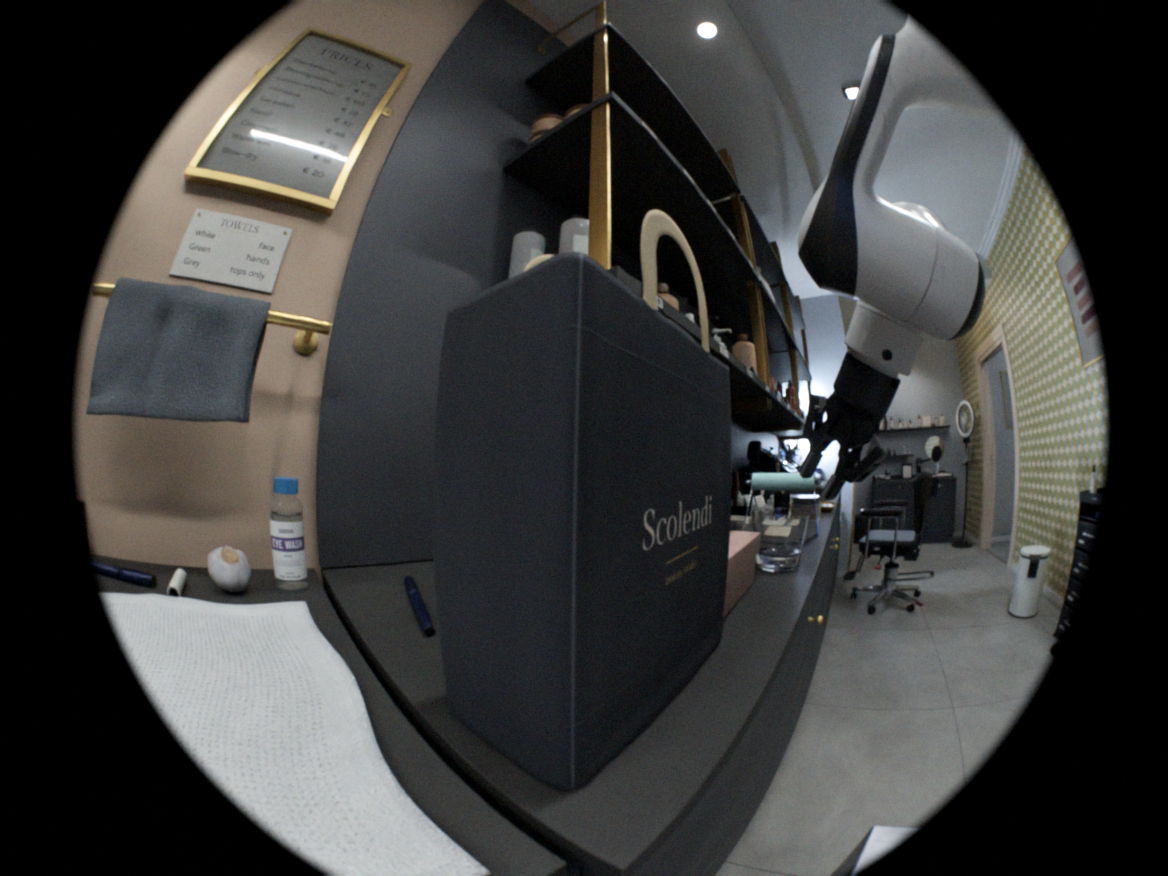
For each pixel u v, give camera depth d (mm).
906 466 3539
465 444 152
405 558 448
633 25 786
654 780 110
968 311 162
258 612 191
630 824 83
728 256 903
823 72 936
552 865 59
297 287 354
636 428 152
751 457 1406
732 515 929
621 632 137
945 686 747
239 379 243
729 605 319
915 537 1754
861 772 548
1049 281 778
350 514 395
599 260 409
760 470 1536
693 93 1122
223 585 196
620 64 590
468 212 549
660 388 172
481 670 136
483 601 137
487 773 111
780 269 1537
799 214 1868
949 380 3203
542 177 635
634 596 145
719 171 966
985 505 2261
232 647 130
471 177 549
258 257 300
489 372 146
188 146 153
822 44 762
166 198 157
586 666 115
